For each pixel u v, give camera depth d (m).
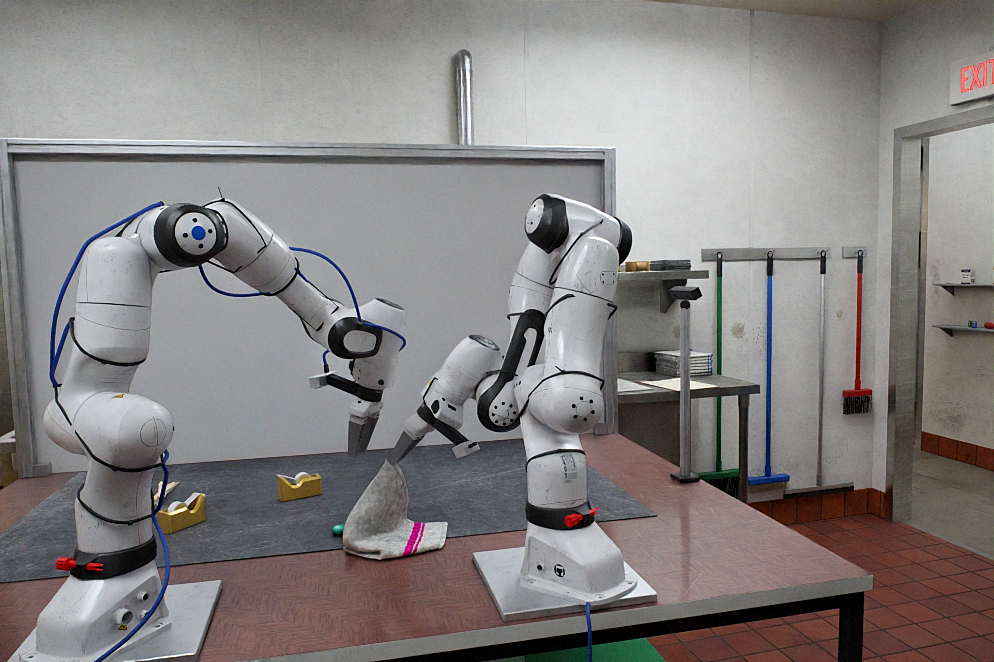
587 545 1.283
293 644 1.153
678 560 1.452
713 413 3.869
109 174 2.179
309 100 3.216
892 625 2.882
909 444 4.027
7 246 2.105
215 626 1.217
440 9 3.333
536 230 1.359
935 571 3.376
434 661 1.187
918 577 3.317
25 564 1.490
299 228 2.318
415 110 3.340
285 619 1.238
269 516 1.765
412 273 2.411
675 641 2.806
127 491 1.140
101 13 2.977
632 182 3.645
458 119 3.345
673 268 3.496
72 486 2.052
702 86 3.704
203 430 2.300
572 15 3.497
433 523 1.680
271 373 2.334
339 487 1.994
